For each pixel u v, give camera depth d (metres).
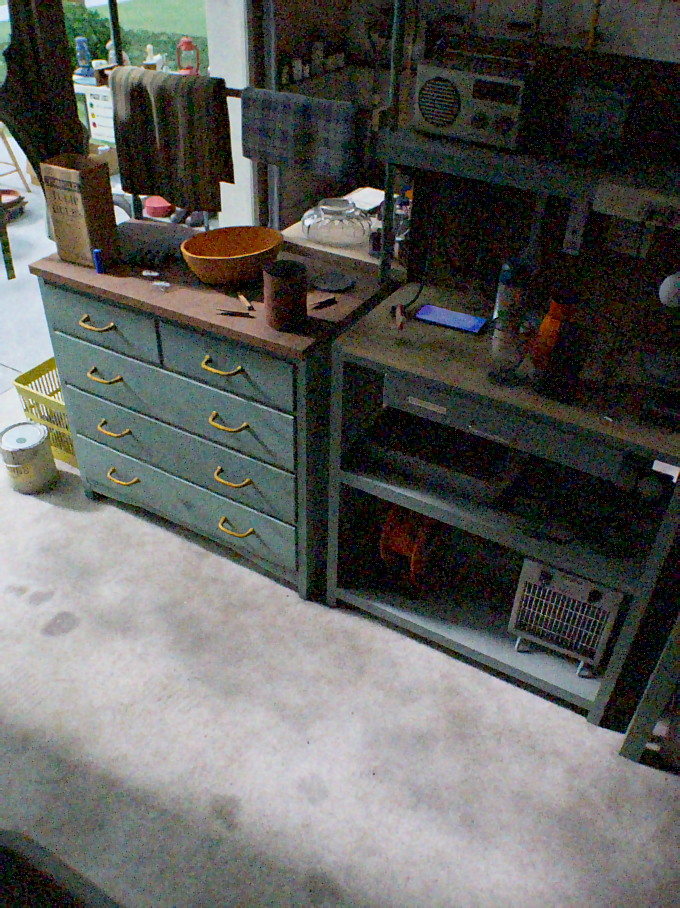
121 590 2.305
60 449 2.751
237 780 1.828
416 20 3.812
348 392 2.068
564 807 1.788
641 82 1.523
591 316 1.840
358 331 1.797
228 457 2.119
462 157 1.548
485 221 1.789
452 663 2.120
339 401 1.841
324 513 2.194
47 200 2.044
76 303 2.112
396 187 4.262
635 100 1.546
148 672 2.071
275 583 2.345
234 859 1.676
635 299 1.763
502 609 2.170
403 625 2.156
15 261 4.202
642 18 3.397
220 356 1.928
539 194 1.696
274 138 1.899
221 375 1.897
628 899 1.618
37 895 0.884
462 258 1.936
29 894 0.896
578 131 1.500
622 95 1.432
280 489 2.076
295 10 3.677
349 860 1.681
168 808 1.766
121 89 2.042
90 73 4.613
